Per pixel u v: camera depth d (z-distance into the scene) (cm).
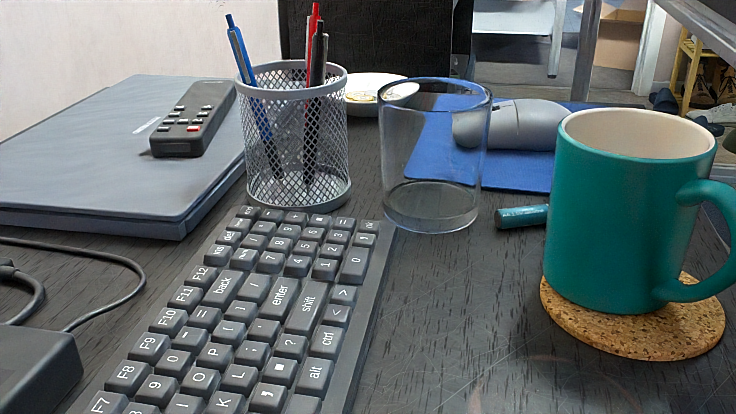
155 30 87.2
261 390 27.8
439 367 31.6
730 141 243.9
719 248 41.5
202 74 102.2
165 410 26.6
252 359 29.6
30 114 65.1
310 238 39.7
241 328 31.6
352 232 41.1
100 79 76.1
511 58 375.6
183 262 40.7
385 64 134.1
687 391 30.0
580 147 31.2
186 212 42.9
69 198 44.5
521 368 31.5
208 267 36.3
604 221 31.7
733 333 33.7
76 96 72.0
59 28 68.3
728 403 29.2
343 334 31.8
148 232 43.0
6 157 51.3
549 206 35.5
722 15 61.8
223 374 29.5
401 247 42.1
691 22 74.6
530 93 313.6
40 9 65.3
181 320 32.3
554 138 53.9
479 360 32.1
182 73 95.7
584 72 173.0
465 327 34.5
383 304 36.4
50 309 36.4
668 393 29.9
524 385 30.4
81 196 44.7
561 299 35.7
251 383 28.5
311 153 45.6
